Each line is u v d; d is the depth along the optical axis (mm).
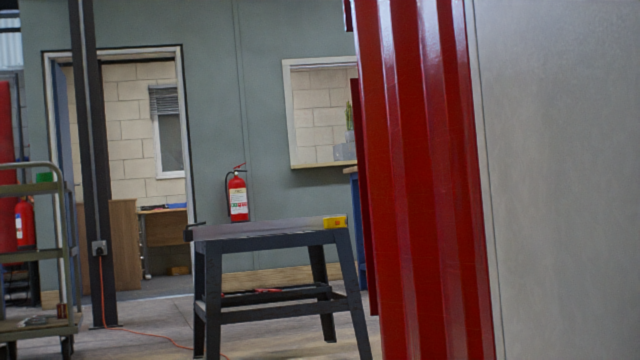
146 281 10122
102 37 7867
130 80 11055
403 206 1952
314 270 4535
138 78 11075
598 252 1162
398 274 2144
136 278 9025
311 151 11449
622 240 1104
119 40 7894
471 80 1524
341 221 3939
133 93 11056
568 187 1226
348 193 8229
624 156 1085
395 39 1930
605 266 1148
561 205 1249
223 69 8057
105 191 6036
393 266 2155
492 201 1478
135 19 7928
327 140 11495
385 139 2156
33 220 7878
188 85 7992
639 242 1068
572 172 1212
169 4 7990
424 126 1880
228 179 8026
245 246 3837
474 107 1518
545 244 1305
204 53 8031
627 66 1064
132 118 11041
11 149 8089
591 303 1190
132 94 11053
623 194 1094
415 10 1884
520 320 1409
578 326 1229
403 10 1909
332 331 4564
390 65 1964
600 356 1178
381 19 2002
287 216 8113
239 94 8076
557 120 1241
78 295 5021
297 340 4716
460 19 1542
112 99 11005
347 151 10885
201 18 8039
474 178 1536
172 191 11097
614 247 1123
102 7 7878
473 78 1512
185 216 10944
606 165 1127
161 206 11020
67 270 4450
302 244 3885
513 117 1376
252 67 8108
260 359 4219
